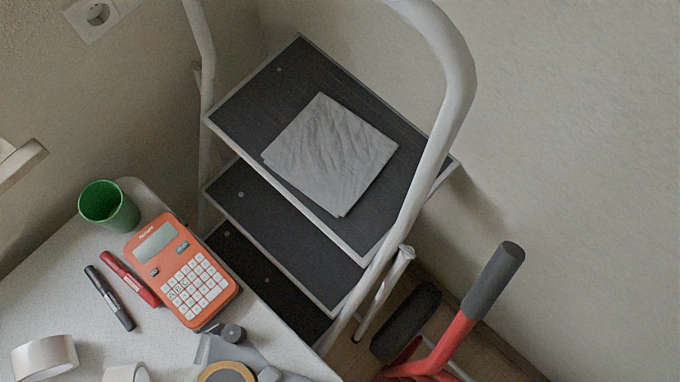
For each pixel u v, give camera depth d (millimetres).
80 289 966
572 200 771
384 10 764
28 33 730
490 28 629
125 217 940
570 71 586
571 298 1024
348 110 957
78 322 947
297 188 916
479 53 679
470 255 1262
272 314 950
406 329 1410
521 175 824
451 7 652
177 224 956
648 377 1032
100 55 858
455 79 427
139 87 983
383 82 932
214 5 989
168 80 1035
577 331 1124
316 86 984
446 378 792
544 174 775
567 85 605
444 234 1287
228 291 917
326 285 1090
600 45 529
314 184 917
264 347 931
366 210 907
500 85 696
